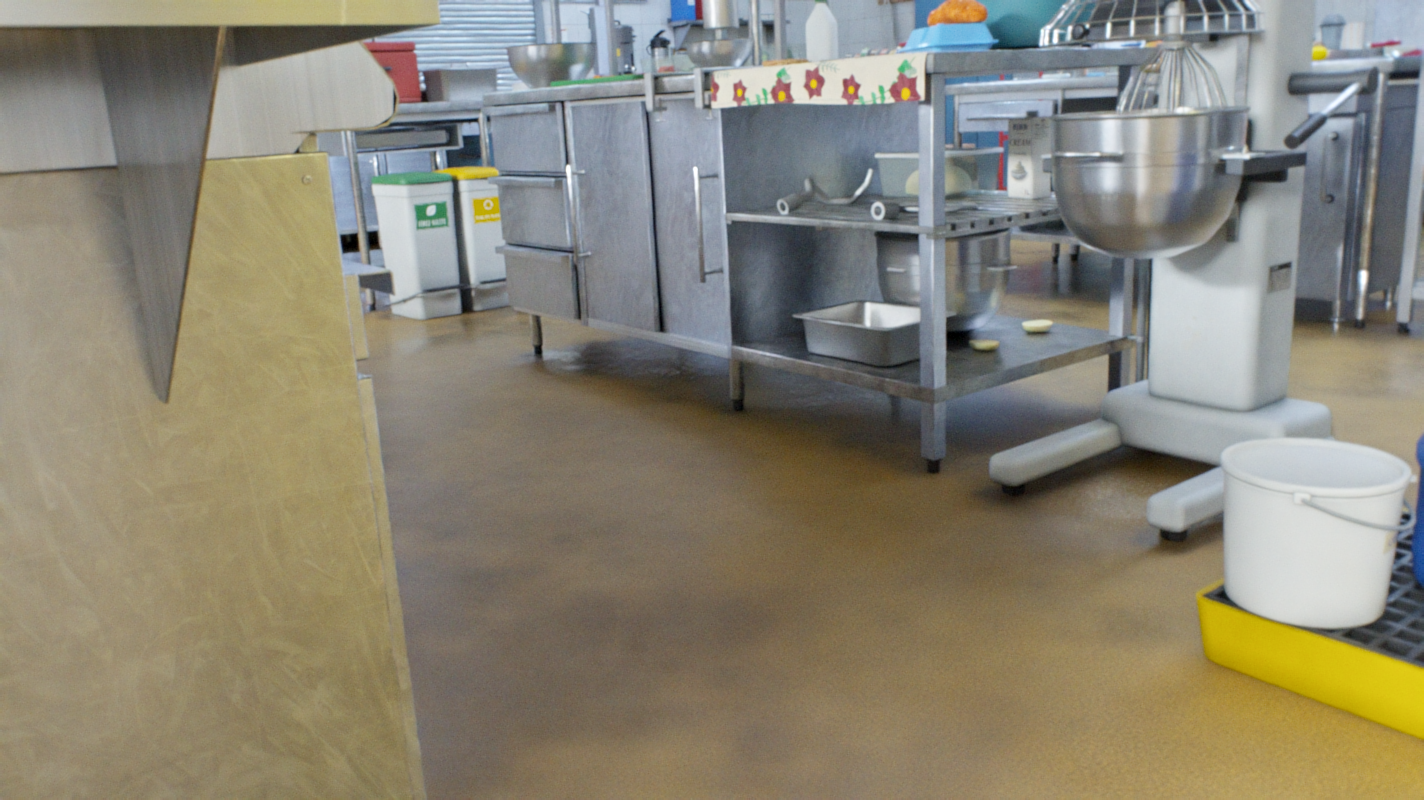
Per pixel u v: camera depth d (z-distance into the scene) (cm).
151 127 73.1
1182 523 204.4
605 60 562.6
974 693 159.4
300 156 92.1
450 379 370.3
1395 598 159.0
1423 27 576.1
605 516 237.2
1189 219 204.4
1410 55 393.8
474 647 181.6
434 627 189.6
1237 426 230.9
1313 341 357.3
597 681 168.6
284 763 99.8
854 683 164.0
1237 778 136.8
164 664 92.2
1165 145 199.5
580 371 371.5
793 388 334.4
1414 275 357.2
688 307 319.0
